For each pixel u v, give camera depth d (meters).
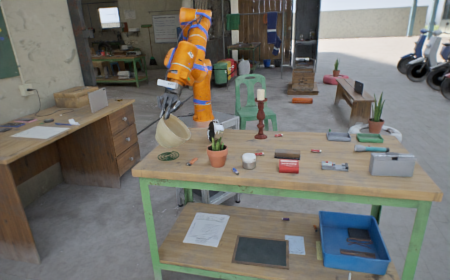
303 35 9.613
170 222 2.246
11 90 2.362
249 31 9.924
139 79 7.522
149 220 1.525
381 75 7.640
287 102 5.449
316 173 1.289
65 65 2.901
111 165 2.681
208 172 1.343
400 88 6.154
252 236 1.746
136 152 2.979
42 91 2.651
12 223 1.812
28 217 2.391
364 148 1.462
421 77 6.598
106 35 15.978
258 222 1.880
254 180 1.274
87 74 3.114
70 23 2.941
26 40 2.473
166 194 2.626
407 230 2.056
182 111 5.187
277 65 9.805
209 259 1.601
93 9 15.631
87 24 16.012
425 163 2.977
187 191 2.111
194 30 1.597
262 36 9.882
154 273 1.657
